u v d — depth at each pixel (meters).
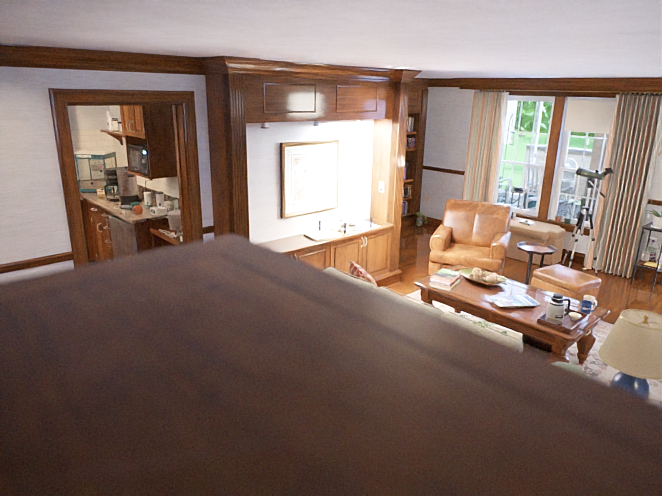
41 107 3.276
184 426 0.182
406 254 6.968
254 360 0.227
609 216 6.275
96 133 6.380
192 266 0.345
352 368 0.222
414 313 0.279
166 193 5.650
